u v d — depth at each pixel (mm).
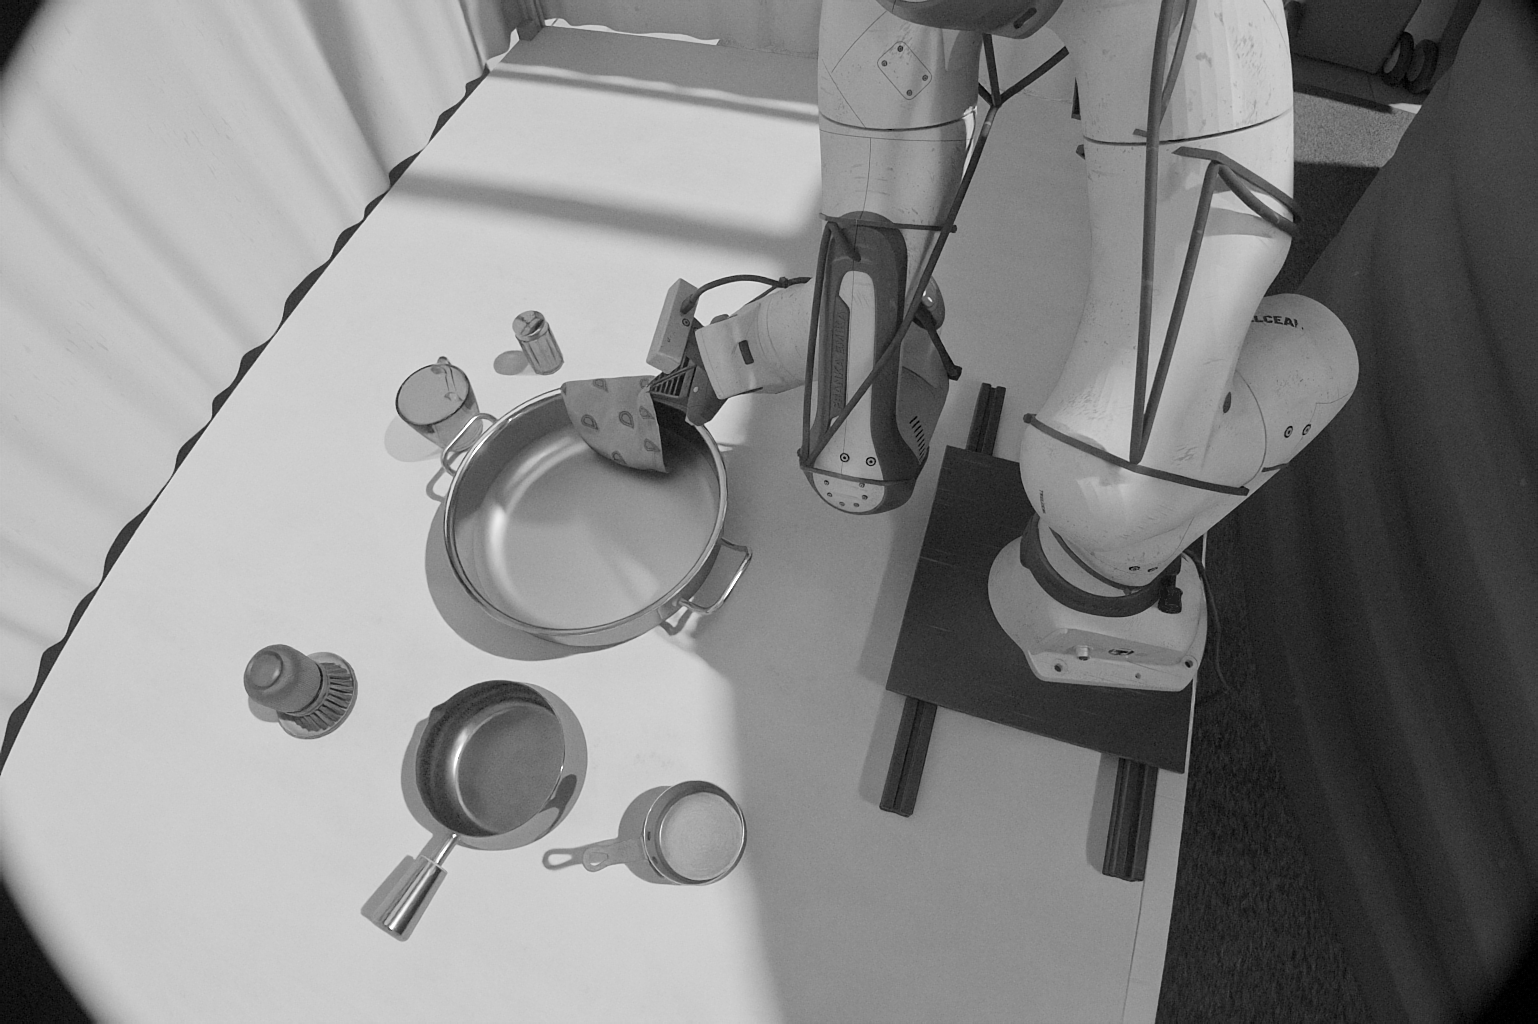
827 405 586
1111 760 737
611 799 734
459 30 1248
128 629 830
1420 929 1090
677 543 860
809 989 649
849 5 448
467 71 1313
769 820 721
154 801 732
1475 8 2156
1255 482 516
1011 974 648
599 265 1085
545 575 845
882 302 523
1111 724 719
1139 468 415
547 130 1244
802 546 861
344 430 959
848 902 684
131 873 694
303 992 646
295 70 966
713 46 1349
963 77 473
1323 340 461
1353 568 1231
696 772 745
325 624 830
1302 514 1475
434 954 666
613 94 1287
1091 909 671
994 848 702
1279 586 1475
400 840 717
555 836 718
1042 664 741
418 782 672
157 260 861
